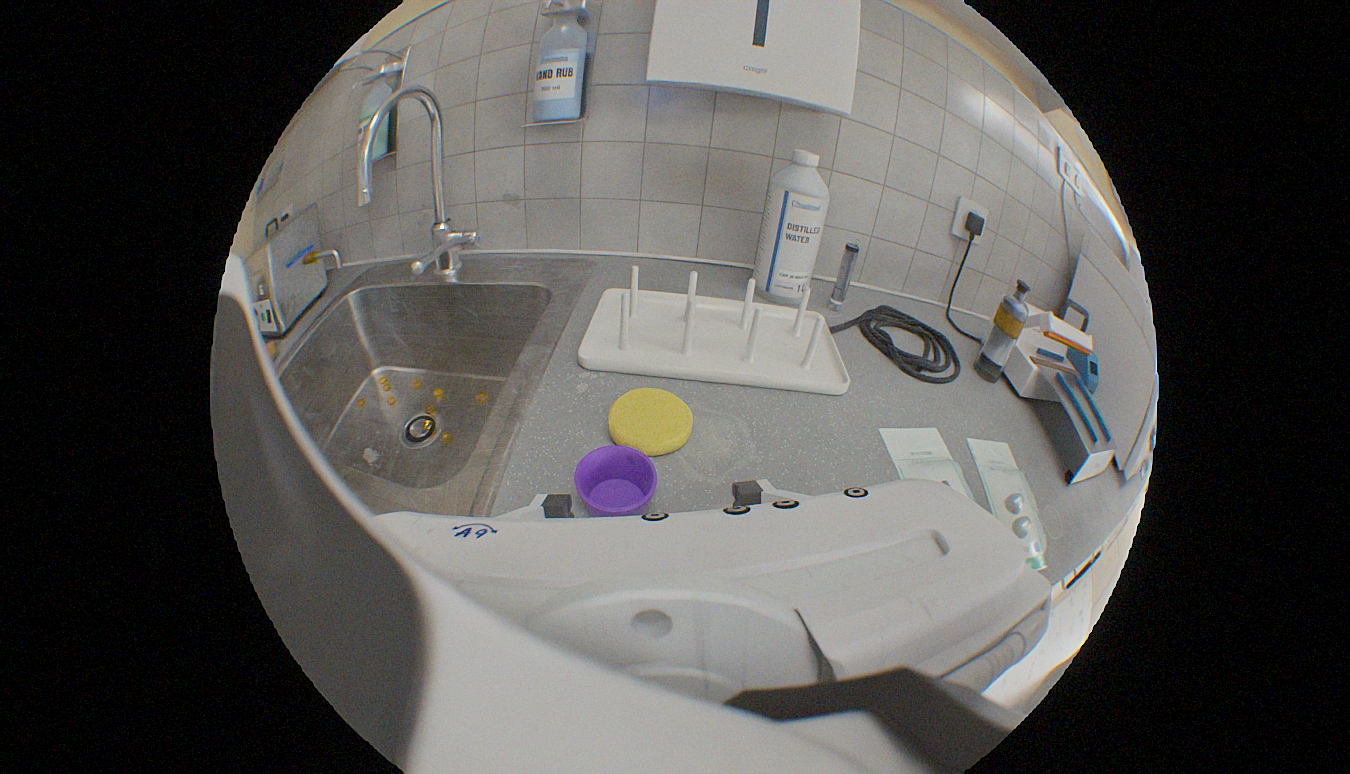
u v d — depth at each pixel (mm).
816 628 58
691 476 338
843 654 52
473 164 545
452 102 455
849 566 82
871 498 112
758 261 576
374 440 520
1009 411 453
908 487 115
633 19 392
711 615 56
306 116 279
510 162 551
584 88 471
